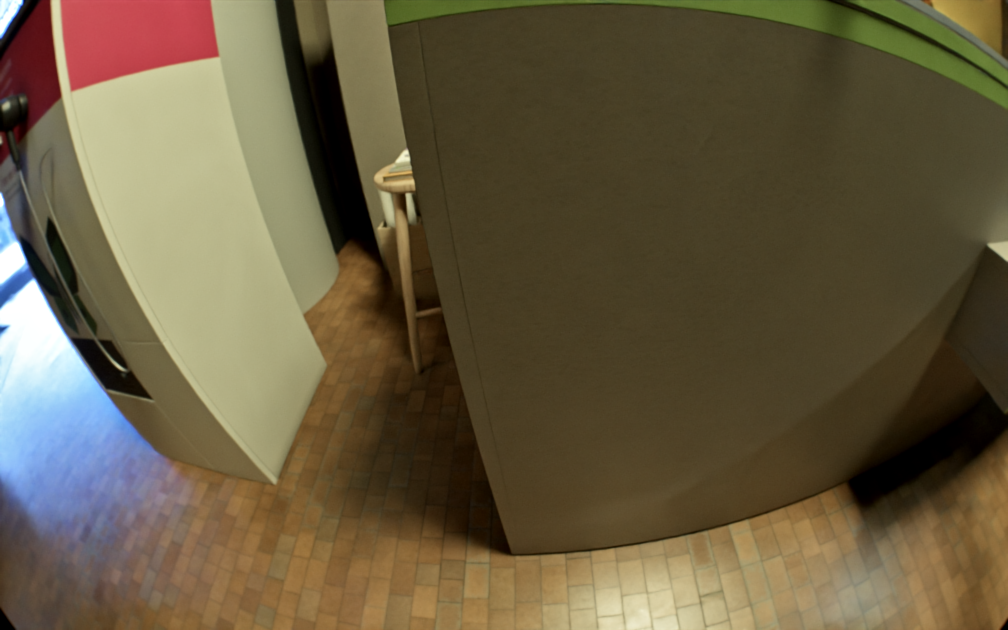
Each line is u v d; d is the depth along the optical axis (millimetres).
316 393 1171
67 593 313
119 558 521
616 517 584
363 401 1136
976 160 224
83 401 1052
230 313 811
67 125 331
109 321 558
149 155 547
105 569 466
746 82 229
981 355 289
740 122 245
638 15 211
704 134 252
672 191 277
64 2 233
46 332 1598
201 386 672
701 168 266
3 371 1138
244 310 869
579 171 271
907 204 267
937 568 319
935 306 344
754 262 309
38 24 214
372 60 1325
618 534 637
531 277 319
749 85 230
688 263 310
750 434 458
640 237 298
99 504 650
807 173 262
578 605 587
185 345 643
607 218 290
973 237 280
